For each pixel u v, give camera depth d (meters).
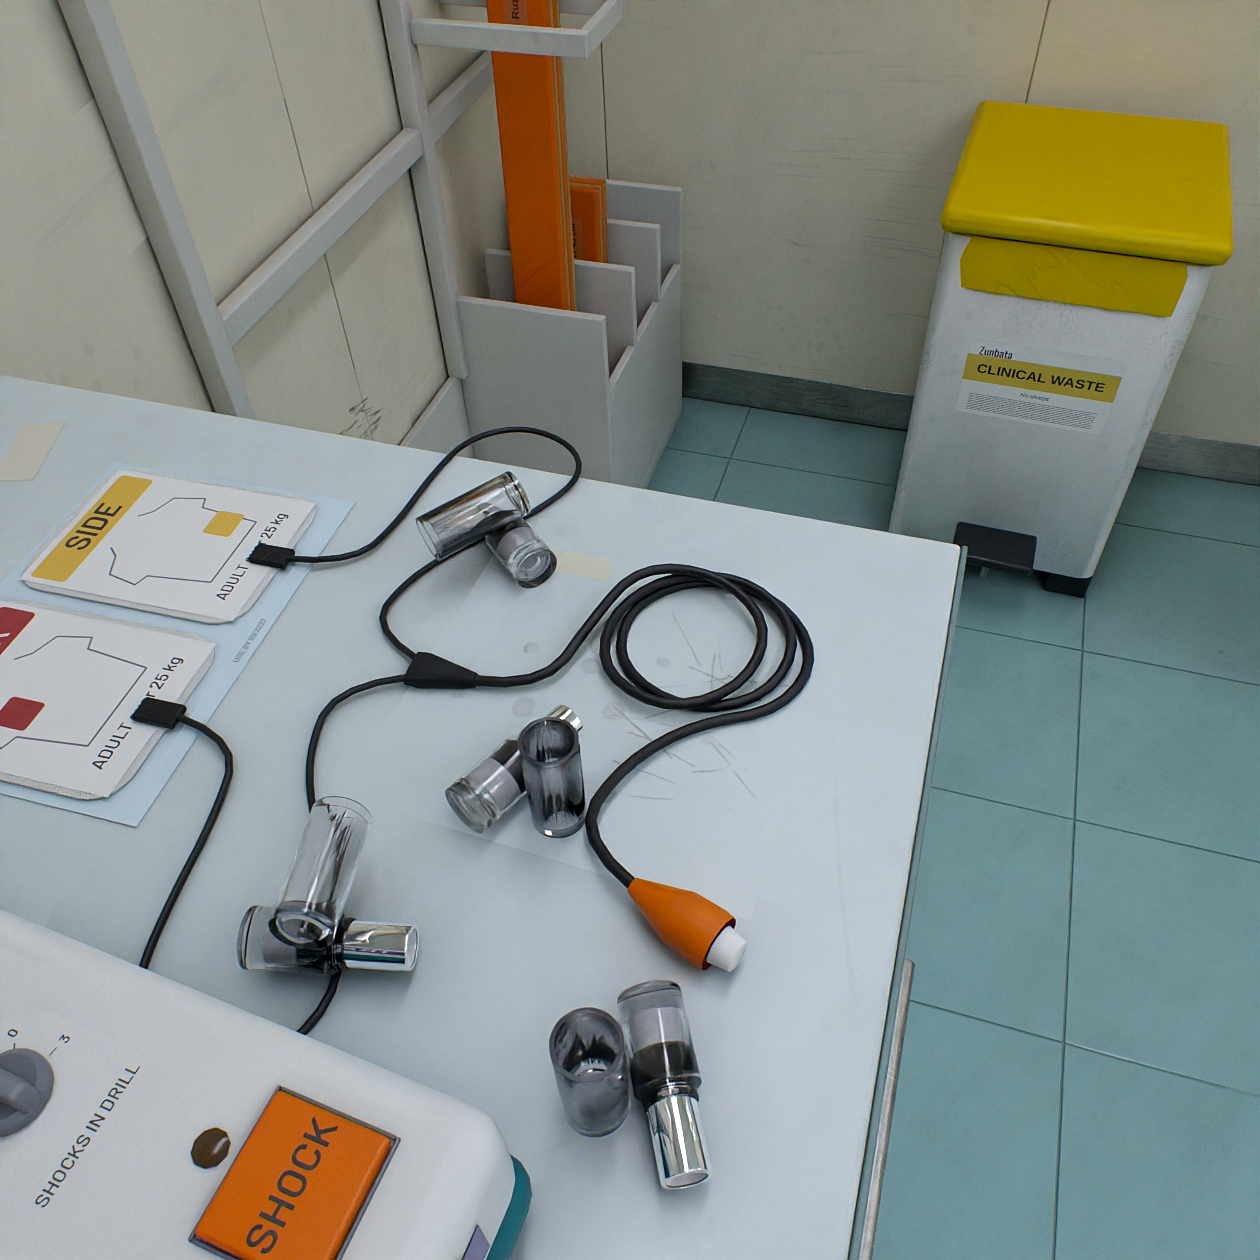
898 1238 1.048
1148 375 1.315
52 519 0.558
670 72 1.585
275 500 0.557
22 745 0.454
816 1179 0.332
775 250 1.735
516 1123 0.346
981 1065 1.156
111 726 0.459
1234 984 1.206
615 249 1.613
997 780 1.401
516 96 1.305
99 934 0.397
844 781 0.430
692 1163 0.319
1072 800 1.376
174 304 0.969
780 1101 0.348
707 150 1.652
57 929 0.399
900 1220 1.058
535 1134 0.344
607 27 1.209
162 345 0.972
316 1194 0.261
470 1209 0.268
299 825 0.426
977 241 1.270
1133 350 1.300
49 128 0.809
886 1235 1.050
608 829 0.419
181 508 0.555
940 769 1.416
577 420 1.540
